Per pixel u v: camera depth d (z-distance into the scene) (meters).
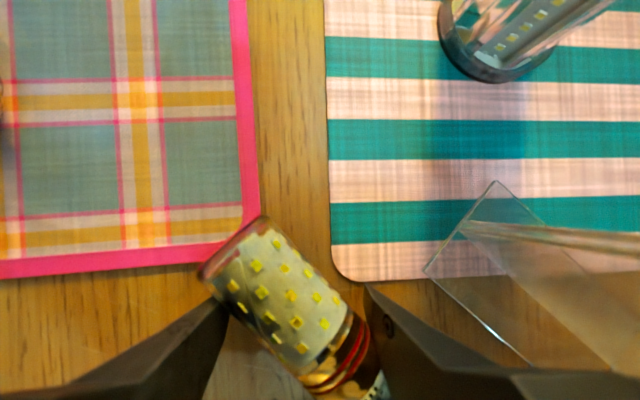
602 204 0.146
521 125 0.141
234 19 0.125
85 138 0.117
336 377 0.094
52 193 0.115
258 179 0.128
